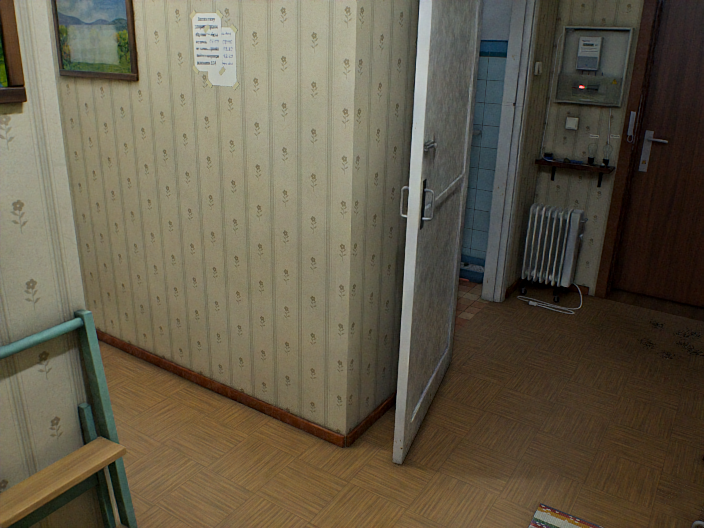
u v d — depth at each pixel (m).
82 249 3.139
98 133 2.794
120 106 2.653
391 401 2.728
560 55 3.682
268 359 2.576
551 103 3.847
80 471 1.219
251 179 2.342
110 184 2.850
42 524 1.305
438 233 2.412
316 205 2.201
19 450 1.223
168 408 2.687
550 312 3.771
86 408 1.314
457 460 2.402
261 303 2.504
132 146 2.683
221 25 2.212
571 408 2.767
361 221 2.198
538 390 2.908
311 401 2.503
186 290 2.753
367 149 2.128
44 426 1.262
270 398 2.640
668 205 3.810
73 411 1.316
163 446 2.434
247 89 2.228
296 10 2.017
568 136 3.847
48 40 1.098
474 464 2.381
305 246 2.285
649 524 2.087
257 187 2.336
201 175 2.489
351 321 2.292
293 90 2.115
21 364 1.189
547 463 2.395
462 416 2.690
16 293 1.150
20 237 1.133
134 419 2.601
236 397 2.744
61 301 1.236
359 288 2.290
